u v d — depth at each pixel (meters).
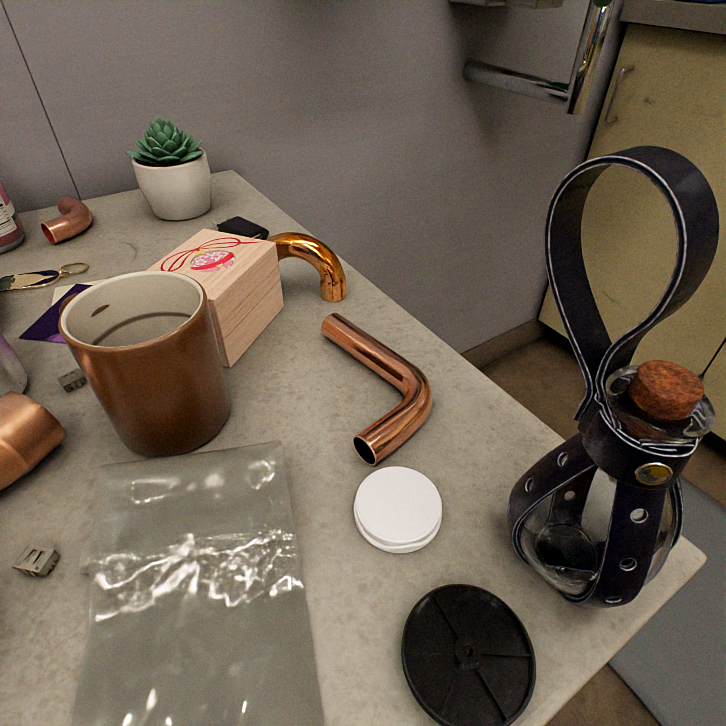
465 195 1.026
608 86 1.088
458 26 0.794
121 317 0.312
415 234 1.008
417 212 0.976
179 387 0.279
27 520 0.279
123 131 0.613
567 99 0.707
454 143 0.929
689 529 1.065
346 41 0.706
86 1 0.526
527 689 0.210
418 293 1.121
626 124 1.065
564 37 0.935
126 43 0.565
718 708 0.816
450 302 1.211
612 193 1.148
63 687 0.217
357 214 0.894
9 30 0.505
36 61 0.530
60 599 0.246
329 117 0.757
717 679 0.849
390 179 0.891
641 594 0.250
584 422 0.200
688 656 0.876
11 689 0.217
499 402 0.353
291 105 0.713
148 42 0.576
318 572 0.257
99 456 0.313
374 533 0.263
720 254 1.002
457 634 0.223
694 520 1.081
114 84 0.581
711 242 0.151
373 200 0.897
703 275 0.158
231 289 0.351
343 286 0.442
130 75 0.585
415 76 0.802
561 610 0.244
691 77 0.933
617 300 1.240
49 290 0.458
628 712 0.823
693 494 1.132
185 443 0.307
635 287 1.186
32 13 0.508
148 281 0.307
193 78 0.623
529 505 0.221
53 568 0.258
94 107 0.582
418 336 0.410
